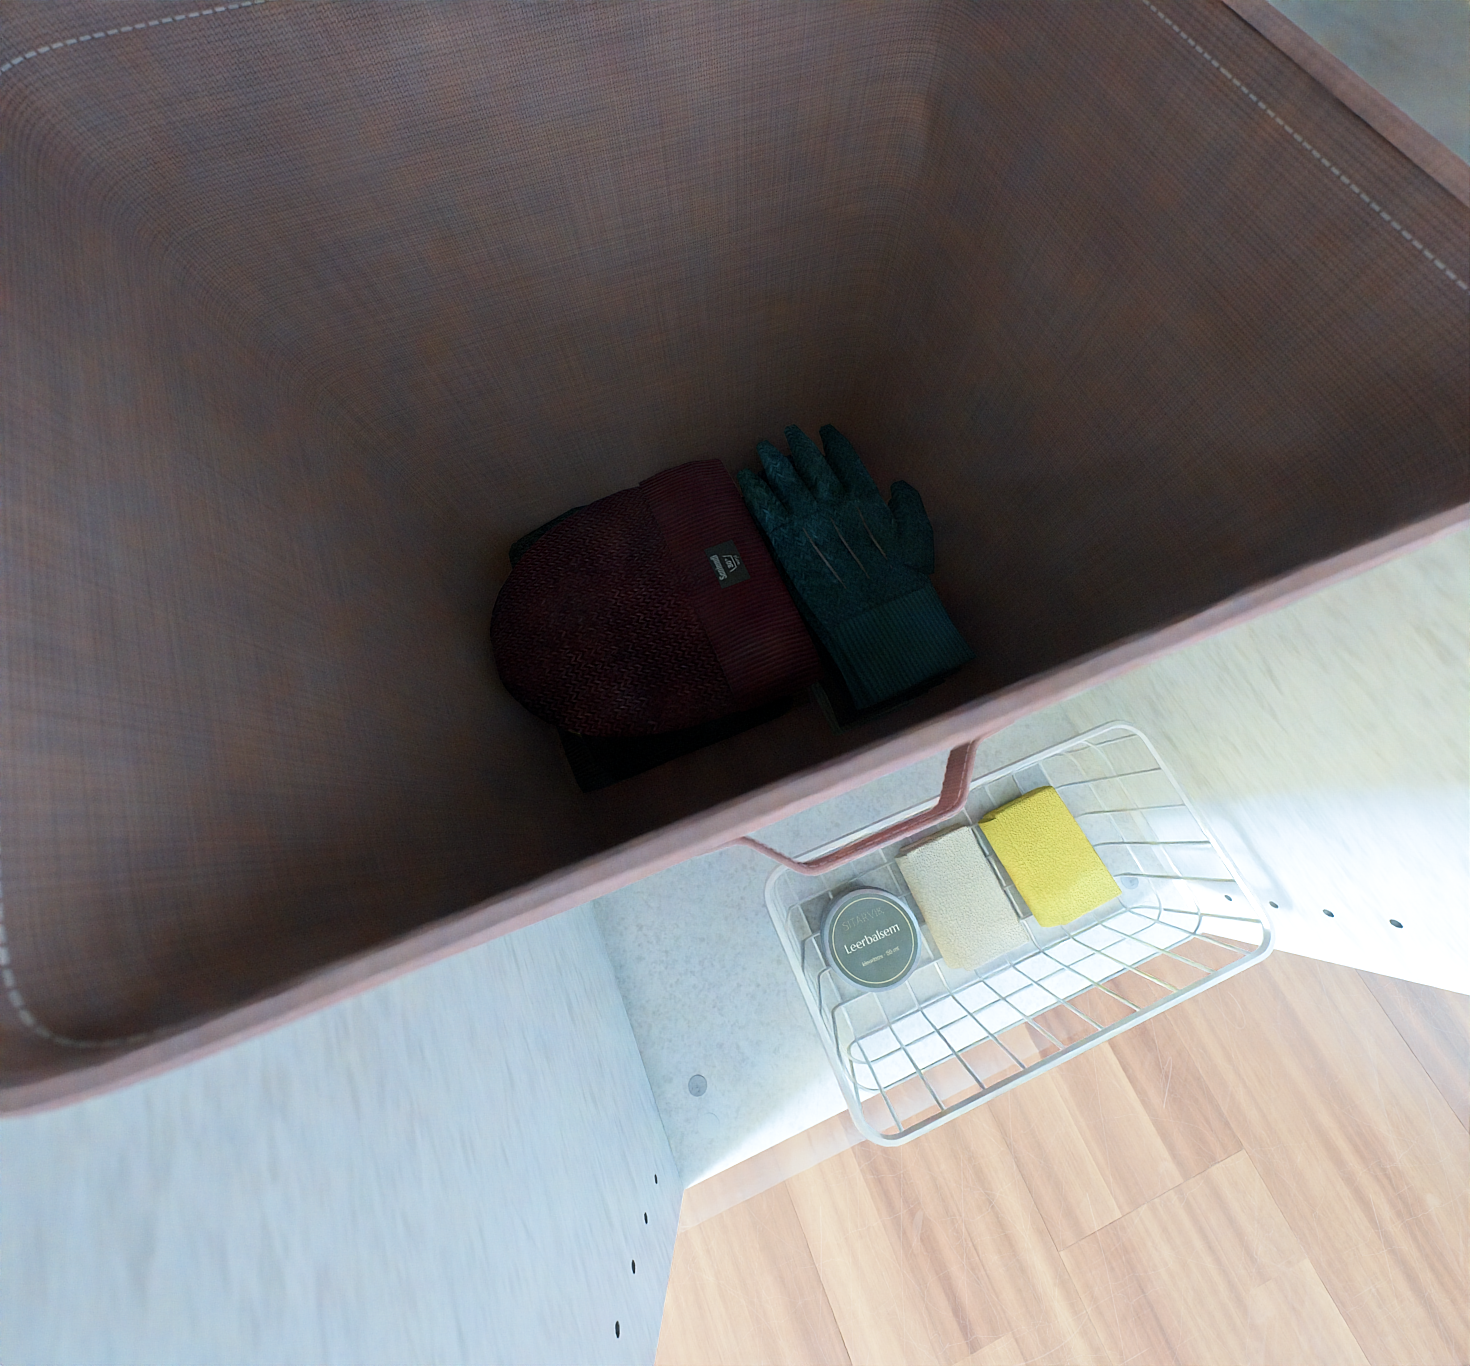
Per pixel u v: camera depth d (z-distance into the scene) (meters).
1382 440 0.149
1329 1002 0.451
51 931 0.090
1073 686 0.084
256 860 0.133
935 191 0.263
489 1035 0.217
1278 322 0.160
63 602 0.113
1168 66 0.160
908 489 0.349
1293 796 0.290
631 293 0.282
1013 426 0.277
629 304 0.287
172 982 0.101
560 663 0.329
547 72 0.194
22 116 0.152
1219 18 0.146
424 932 0.074
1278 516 0.180
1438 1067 0.437
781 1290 0.394
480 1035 0.212
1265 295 0.161
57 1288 0.085
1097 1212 0.408
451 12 0.173
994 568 0.339
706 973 0.383
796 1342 0.385
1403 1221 0.407
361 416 0.283
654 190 0.242
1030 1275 0.397
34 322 0.133
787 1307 0.391
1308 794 0.282
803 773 0.082
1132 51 0.167
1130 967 0.331
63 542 0.118
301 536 0.209
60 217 0.155
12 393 0.121
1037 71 0.196
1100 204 0.194
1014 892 0.400
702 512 0.343
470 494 0.366
